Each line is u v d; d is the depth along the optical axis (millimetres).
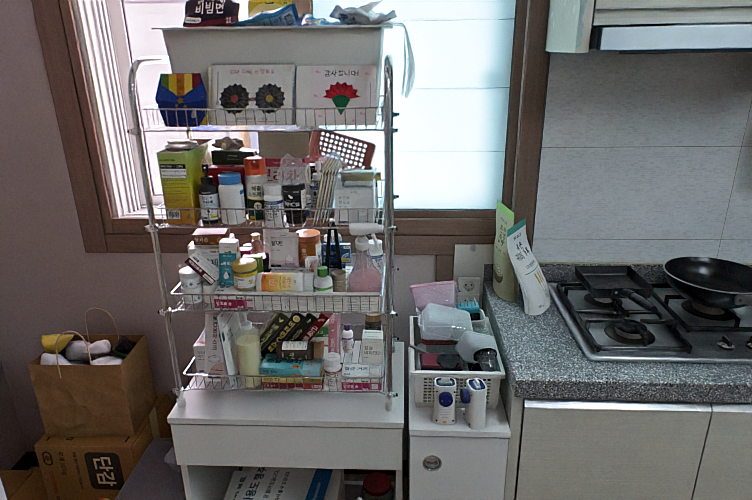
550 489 1449
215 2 1301
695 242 1785
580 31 1298
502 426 1386
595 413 1360
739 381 1300
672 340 1466
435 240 1815
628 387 1307
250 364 1427
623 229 1782
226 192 1267
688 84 1620
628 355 1391
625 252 1809
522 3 1579
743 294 1466
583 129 1679
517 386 1321
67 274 1950
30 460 2253
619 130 1675
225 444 1445
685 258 1715
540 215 1780
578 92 1642
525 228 1700
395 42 1644
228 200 1274
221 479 1788
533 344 1468
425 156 1758
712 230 1769
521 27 1601
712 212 1748
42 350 2067
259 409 1447
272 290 1353
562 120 1673
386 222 1255
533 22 1571
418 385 1433
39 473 2021
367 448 1427
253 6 1351
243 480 1713
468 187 1786
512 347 1455
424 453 1405
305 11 1615
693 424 1357
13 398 2151
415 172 1778
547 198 1759
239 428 1425
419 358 1492
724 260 1688
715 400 1307
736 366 1359
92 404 1781
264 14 1230
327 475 1716
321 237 1832
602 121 1668
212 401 1482
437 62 1657
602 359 1386
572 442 1394
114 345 1881
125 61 1853
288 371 1431
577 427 1377
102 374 1740
